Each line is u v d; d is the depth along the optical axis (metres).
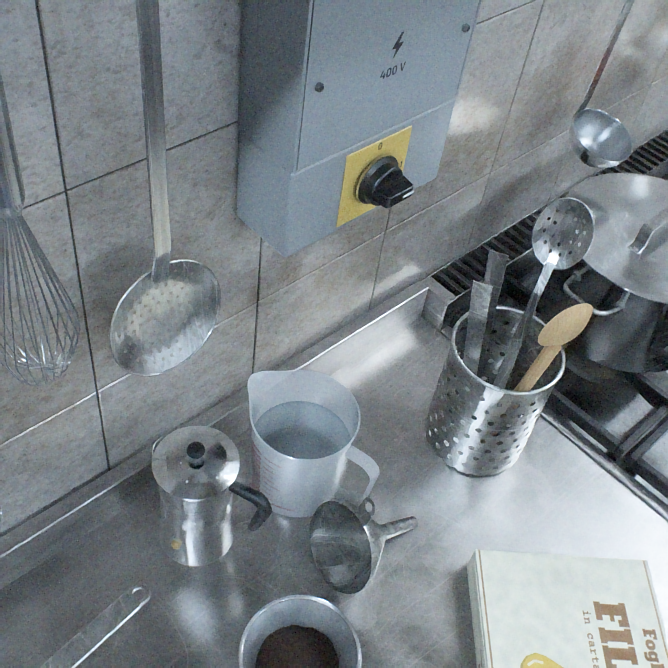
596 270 1.051
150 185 0.609
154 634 0.873
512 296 1.255
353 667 0.833
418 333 1.198
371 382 1.129
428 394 1.126
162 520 0.915
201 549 0.906
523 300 1.241
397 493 1.018
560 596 0.907
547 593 0.907
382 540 0.916
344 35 0.642
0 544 0.856
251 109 0.707
